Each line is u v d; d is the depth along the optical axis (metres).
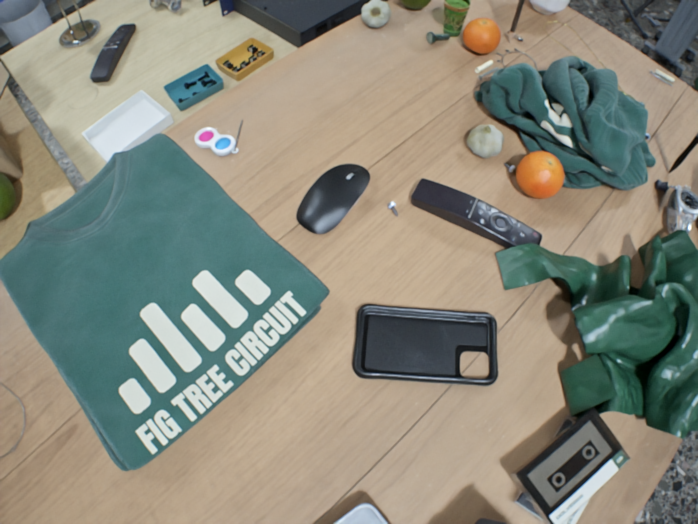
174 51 0.751
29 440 0.418
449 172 0.592
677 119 0.671
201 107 0.687
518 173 0.557
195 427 0.440
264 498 0.413
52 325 0.441
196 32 0.776
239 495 0.413
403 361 0.477
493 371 0.473
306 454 0.434
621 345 0.427
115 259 0.484
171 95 0.694
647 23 2.125
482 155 0.592
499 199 0.576
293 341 0.485
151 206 0.515
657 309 0.406
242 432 0.441
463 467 0.432
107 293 0.462
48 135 1.617
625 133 0.525
